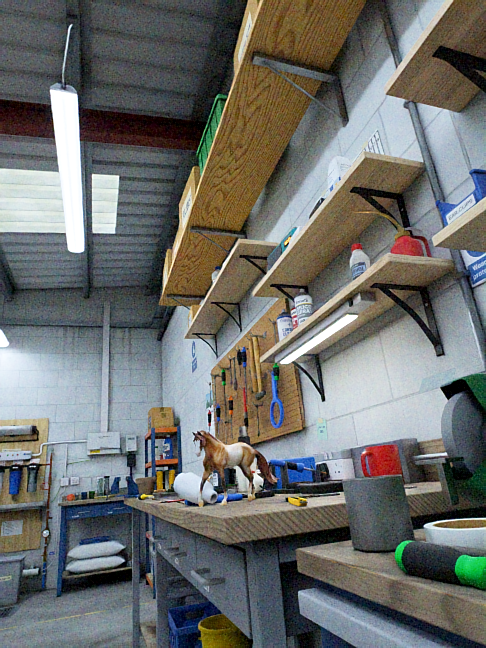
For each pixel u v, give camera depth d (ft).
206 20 8.982
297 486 3.496
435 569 1.198
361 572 1.459
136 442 17.547
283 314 5.674
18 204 13.277
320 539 2.174
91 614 11.433
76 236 10.343
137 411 18.204
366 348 4.500
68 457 16.748
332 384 5.135
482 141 3.186
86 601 12.854
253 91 5.360
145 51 9.320
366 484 1.760
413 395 3.809
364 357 4.529
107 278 19.001
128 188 13.511
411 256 3.252
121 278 19.249
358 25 4.815
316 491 3.185
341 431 4.916
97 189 13.417
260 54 4.866
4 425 16.391
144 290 20.295
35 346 17.833
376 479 1.755
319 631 5.265
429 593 1.162
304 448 5.781
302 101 5.571
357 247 3.988
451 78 3.079
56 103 6.806
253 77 5.172
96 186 13.156
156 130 10.376
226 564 2.453
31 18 8.332
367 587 1.425
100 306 19.333
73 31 8.112
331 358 5.174
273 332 6.728
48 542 15.554
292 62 4.999
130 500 7.236
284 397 6.262
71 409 17.405
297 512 2.081
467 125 3.322
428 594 1.165
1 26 8.298
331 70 5.368
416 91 3.159
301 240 4.659
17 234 14.795
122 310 19.595
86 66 9.364
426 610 1.171
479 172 2.531
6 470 15.889
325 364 5.307
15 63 9.040
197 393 12.130
